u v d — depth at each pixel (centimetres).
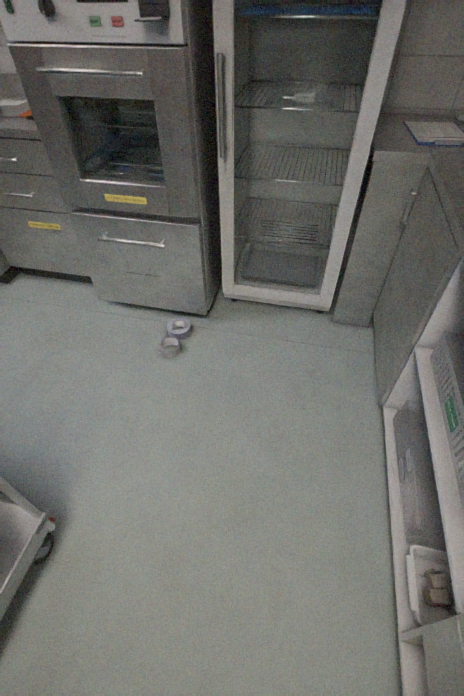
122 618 116.0
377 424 163.0
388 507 138.3
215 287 215.7
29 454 155.3
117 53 123.7
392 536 121.3
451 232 108.0
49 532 133.9
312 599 118.8
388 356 153.8
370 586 121.0
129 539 131.9
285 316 213.2
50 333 206.1
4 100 202.4
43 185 186.0
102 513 138.3
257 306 219.7
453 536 85.6
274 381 180.4
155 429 162.8
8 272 237.9
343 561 126.1
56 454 155.2
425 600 107.5
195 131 141.5
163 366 188.1
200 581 122.7
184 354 193.7
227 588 121.2
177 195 155.8
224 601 118.7
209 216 178.9
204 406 170.9
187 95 128.3
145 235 175.1
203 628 114.0
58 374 185.4
